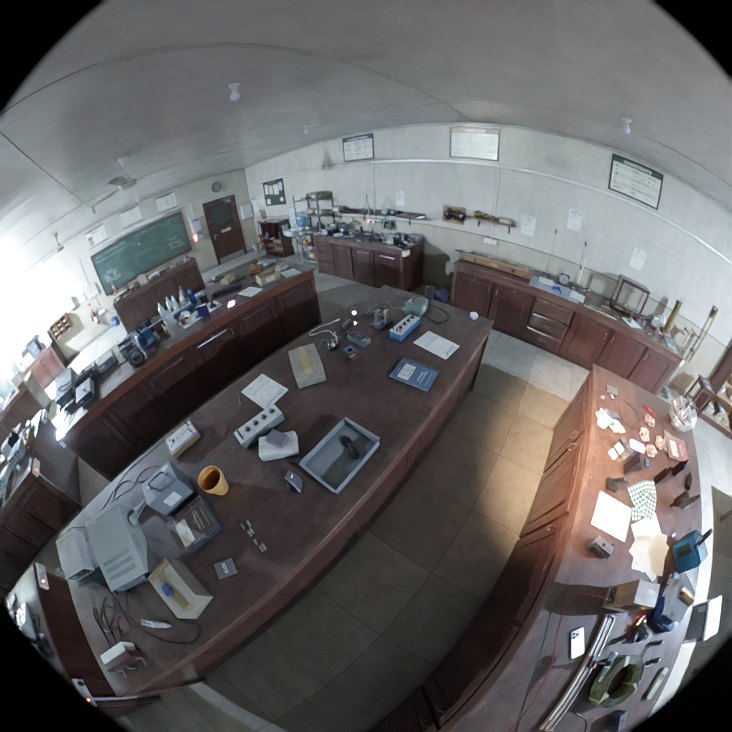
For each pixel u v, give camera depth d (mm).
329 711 472
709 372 1592
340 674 748
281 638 931
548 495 1352
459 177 3167
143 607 431
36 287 2078
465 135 2666
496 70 857
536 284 2808
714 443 1285
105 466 1549
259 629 830
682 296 1702
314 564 1022
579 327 2575
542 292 2726
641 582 337
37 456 836
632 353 2156
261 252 7482
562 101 986
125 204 3400
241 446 1256
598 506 828
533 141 2162
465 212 3469
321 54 774
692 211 1062
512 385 2697
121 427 1715
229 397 1541
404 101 1852
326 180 4686
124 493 892
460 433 2278
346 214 4946
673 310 1803
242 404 1495
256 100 1304
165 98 641
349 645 941
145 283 4110
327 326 2137
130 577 460
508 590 929
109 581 380
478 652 609
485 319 2149
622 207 1866
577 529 781
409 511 1748
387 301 2432
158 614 441
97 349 3810
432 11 365
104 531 531
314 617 1098
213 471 1035
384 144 3481
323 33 545
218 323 2455
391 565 1423
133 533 628
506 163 2606
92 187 1232
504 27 369
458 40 590
